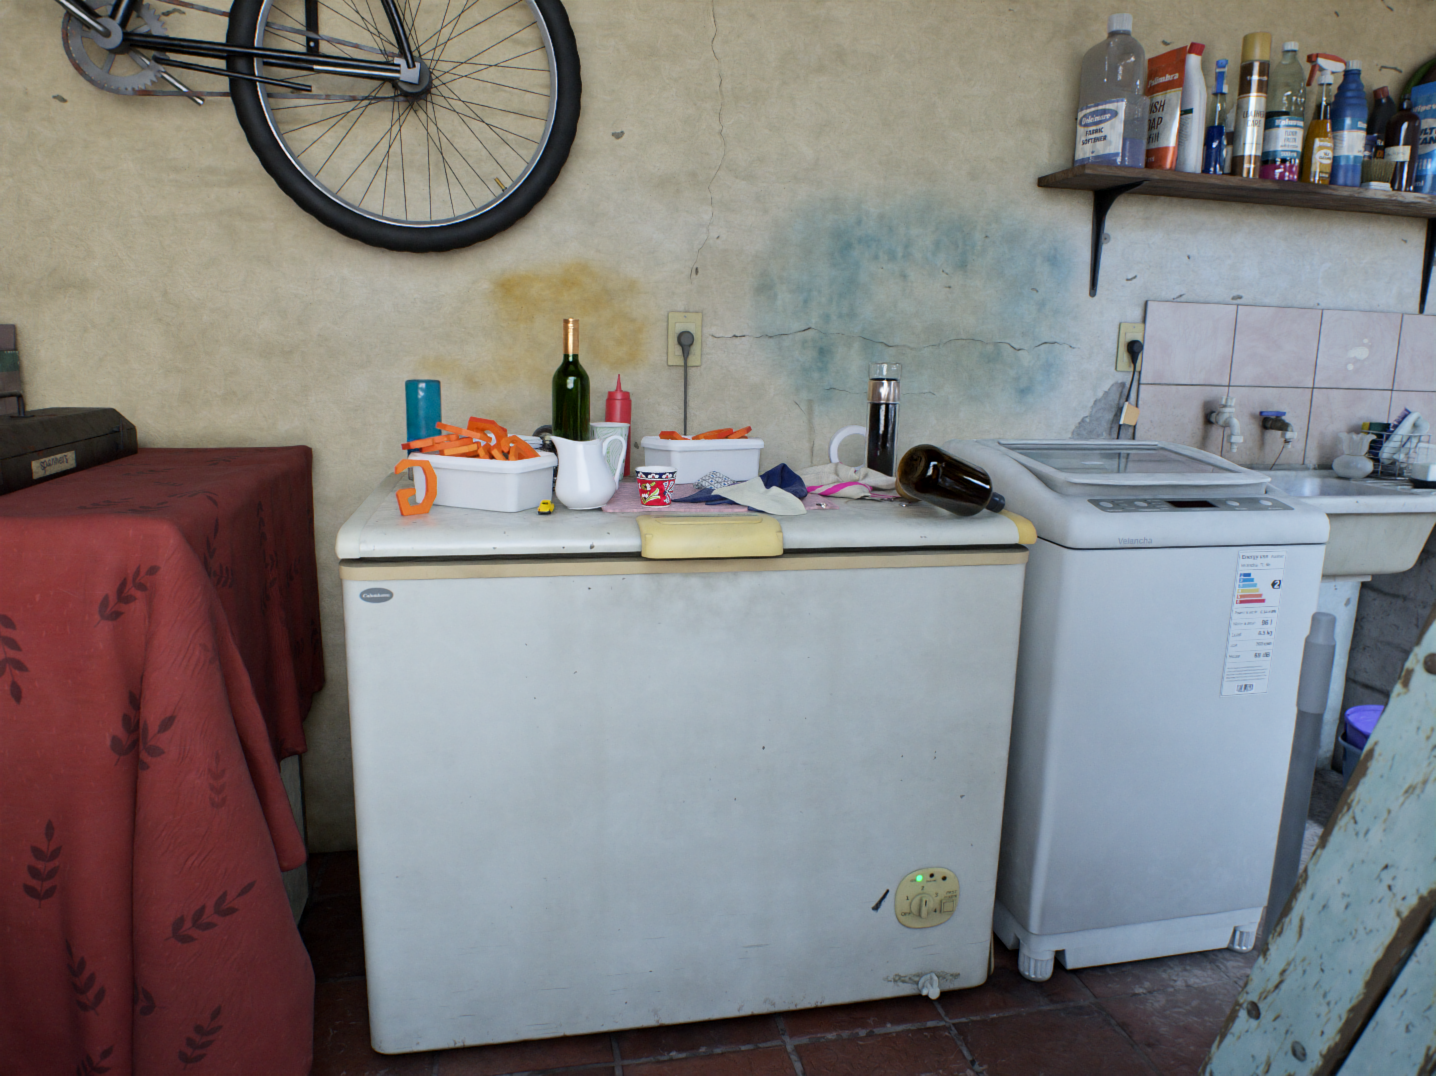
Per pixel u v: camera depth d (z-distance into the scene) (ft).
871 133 7.044
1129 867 5.816
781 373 7.253
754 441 6.244
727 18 6.694
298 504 5.965
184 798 3.700
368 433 6.749
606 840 5.004
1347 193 7.186
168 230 6.252
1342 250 8.010
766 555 4.752
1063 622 5.435
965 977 5.625
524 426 6.953
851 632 5.054
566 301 6.846
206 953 3.764
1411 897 1.738
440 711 4.701
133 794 3.812
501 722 4.773
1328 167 7.207
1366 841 1.838
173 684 3.700
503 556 4.669
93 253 6.187
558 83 6.230
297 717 5.554
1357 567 6.987
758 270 7.072
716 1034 5.415
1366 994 1.833
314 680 6.492
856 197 7.112
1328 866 1.929
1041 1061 5.230
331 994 5.645
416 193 6.514
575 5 6.484
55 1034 3.851
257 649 4.964
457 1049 5.237
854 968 5.458
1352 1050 1.864
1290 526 5.582
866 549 5.037
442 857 4.845
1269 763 5.883
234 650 4.119
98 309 6.256
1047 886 5.723
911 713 5.216
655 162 6.785
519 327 6.816
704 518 4.863
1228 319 7.872
